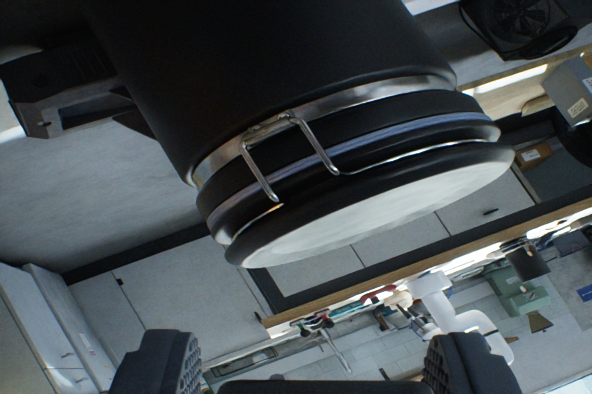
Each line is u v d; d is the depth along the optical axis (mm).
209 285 4535
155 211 3999
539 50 2635
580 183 5445
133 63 284
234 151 267
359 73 260
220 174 269
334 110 259
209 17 263
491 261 4653
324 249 340
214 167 275
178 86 271
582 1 2528
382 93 263
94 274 4571
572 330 5222
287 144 256
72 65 378
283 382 129
